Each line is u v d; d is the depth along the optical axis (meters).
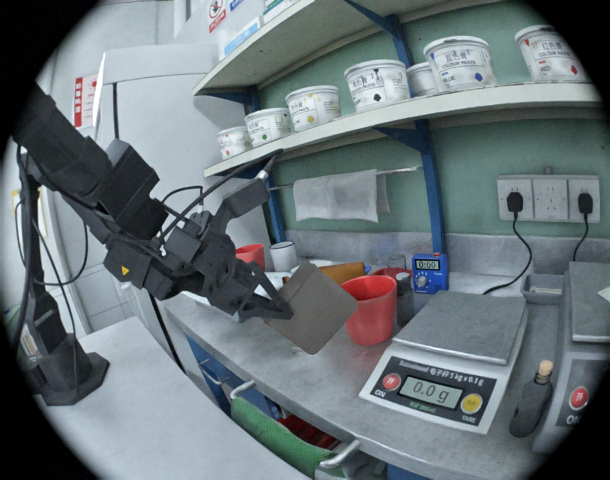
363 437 0.289
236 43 0.692
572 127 0.384
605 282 0.247
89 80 1.428
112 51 0.659
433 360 0.344
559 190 0.429
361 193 0.762
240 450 0.258
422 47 0.578
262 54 0.732
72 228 1.513
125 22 1.500
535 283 0.493
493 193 0.586
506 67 0.451
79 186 0.185
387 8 0.518
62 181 0.173
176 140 0.902
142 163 0.236
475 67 0.326
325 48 0.753
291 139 0.604
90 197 0.193
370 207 0.761
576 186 0.394
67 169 0.162
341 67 0.766
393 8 0.517
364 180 0.742
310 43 0.713
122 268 0.355
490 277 0.615
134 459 0.221
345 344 0.506
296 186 0.911
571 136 0.394
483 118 0.528
